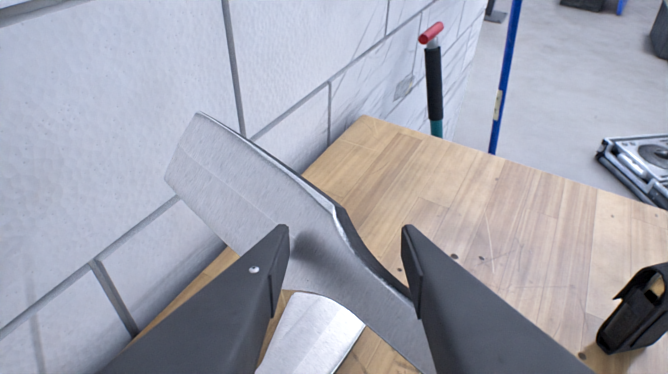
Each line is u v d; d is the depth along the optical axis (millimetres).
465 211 541
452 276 132
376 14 672
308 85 556
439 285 127
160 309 441
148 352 97
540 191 575
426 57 837
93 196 318
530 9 4132
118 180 334
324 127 647
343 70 644
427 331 127
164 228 403
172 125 366
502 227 519
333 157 626
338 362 327
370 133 679
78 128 288
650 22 3941
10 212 266
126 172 339
